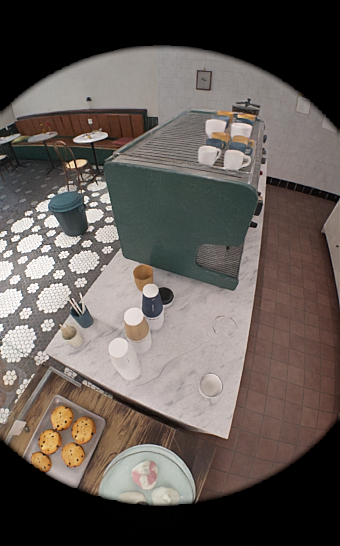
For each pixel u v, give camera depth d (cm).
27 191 356.7
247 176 60.3
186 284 99.7
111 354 53.9
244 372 155.5
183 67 265.8
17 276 222.9
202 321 86.9
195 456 64.5
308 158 294.6
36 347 170.0
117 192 73.5
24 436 66.5
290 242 252.7
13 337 175.5
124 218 82.1
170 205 68.9
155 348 79.8
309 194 334.6
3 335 176.4
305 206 309.5
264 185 165.3
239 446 123.1
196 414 64.8
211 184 57.9
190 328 85.0
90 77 318.5
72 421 71.0
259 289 206.6
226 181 55.6
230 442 125.1
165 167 64.4
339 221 217.9
